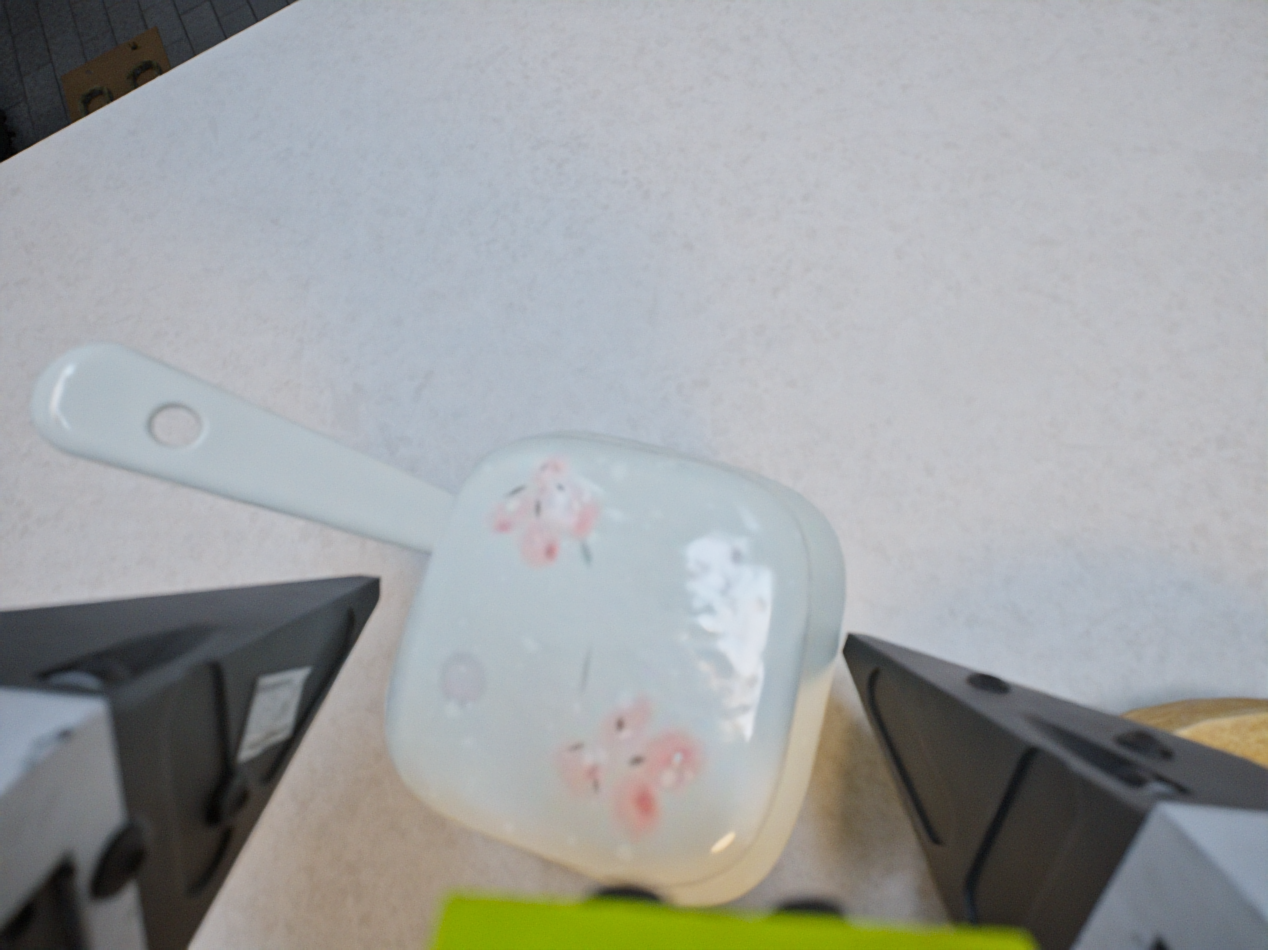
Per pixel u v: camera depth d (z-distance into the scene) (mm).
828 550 119
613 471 107
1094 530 167
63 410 82
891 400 186
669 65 238
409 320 220
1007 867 73
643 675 95
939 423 181
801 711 108
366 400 213
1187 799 61
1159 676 154
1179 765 70
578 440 113
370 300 225
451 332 216
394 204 238
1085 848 62
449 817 97
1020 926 70
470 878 164
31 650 59
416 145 245
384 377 215
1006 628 163
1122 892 58
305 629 83
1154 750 73
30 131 1714
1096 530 167
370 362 217
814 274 202
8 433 232
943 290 194
